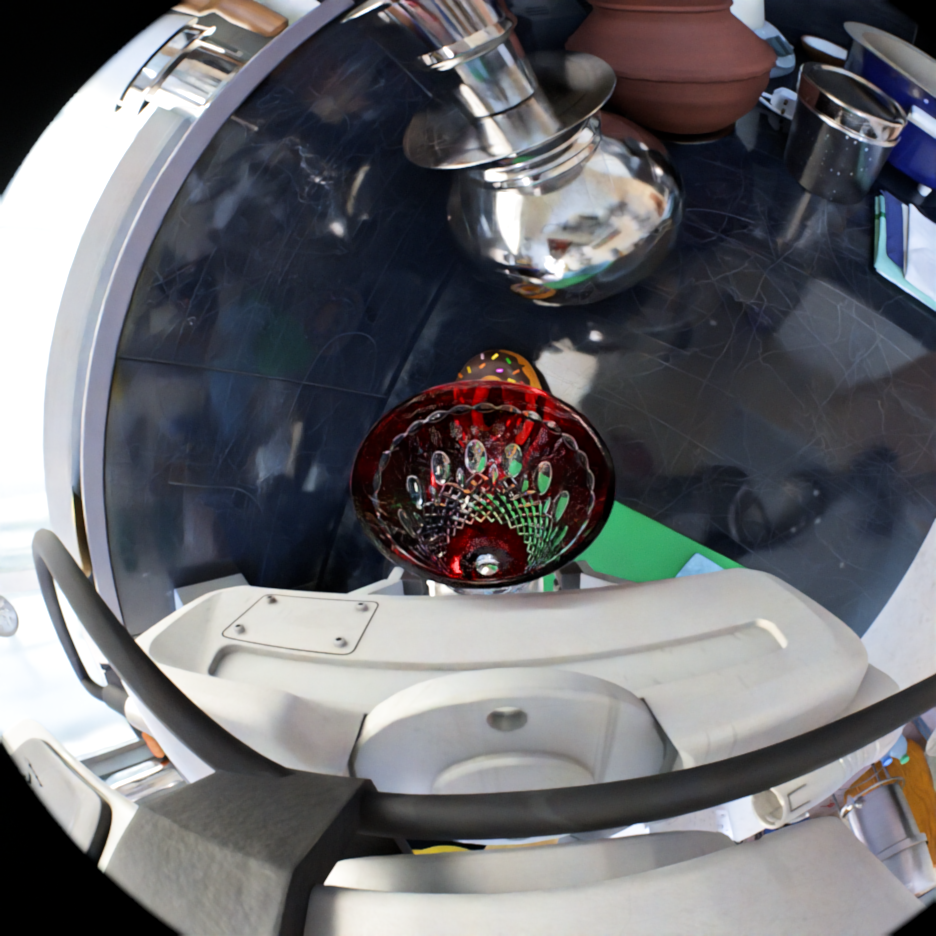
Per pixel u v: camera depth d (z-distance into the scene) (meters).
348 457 0.414
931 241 0.172
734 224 0.274
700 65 0.139
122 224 0.105
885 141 0.108
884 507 0.239
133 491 0.178
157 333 0.151
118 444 0.153
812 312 0.257
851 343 0.245
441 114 0.147
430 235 0.320
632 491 0.324
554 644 0.082
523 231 0.204
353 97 0.147
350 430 0.393
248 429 0.270
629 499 0.325
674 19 0.100
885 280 0.220
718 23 0.093
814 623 0.075
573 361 0.338
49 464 0.124
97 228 0.085
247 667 0.061
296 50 0.078
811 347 0.261
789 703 0.050
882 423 0.238
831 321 0.250
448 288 0.383
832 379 0.255
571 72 0.118
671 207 0.199
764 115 0.234
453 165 0.145
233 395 0.239
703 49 0.123
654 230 0.205
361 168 0.208
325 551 0.459
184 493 0.229
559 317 0.341
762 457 0.283
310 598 0.096
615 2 0.095
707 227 0.284
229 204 0.143
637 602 0.102
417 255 0.325
